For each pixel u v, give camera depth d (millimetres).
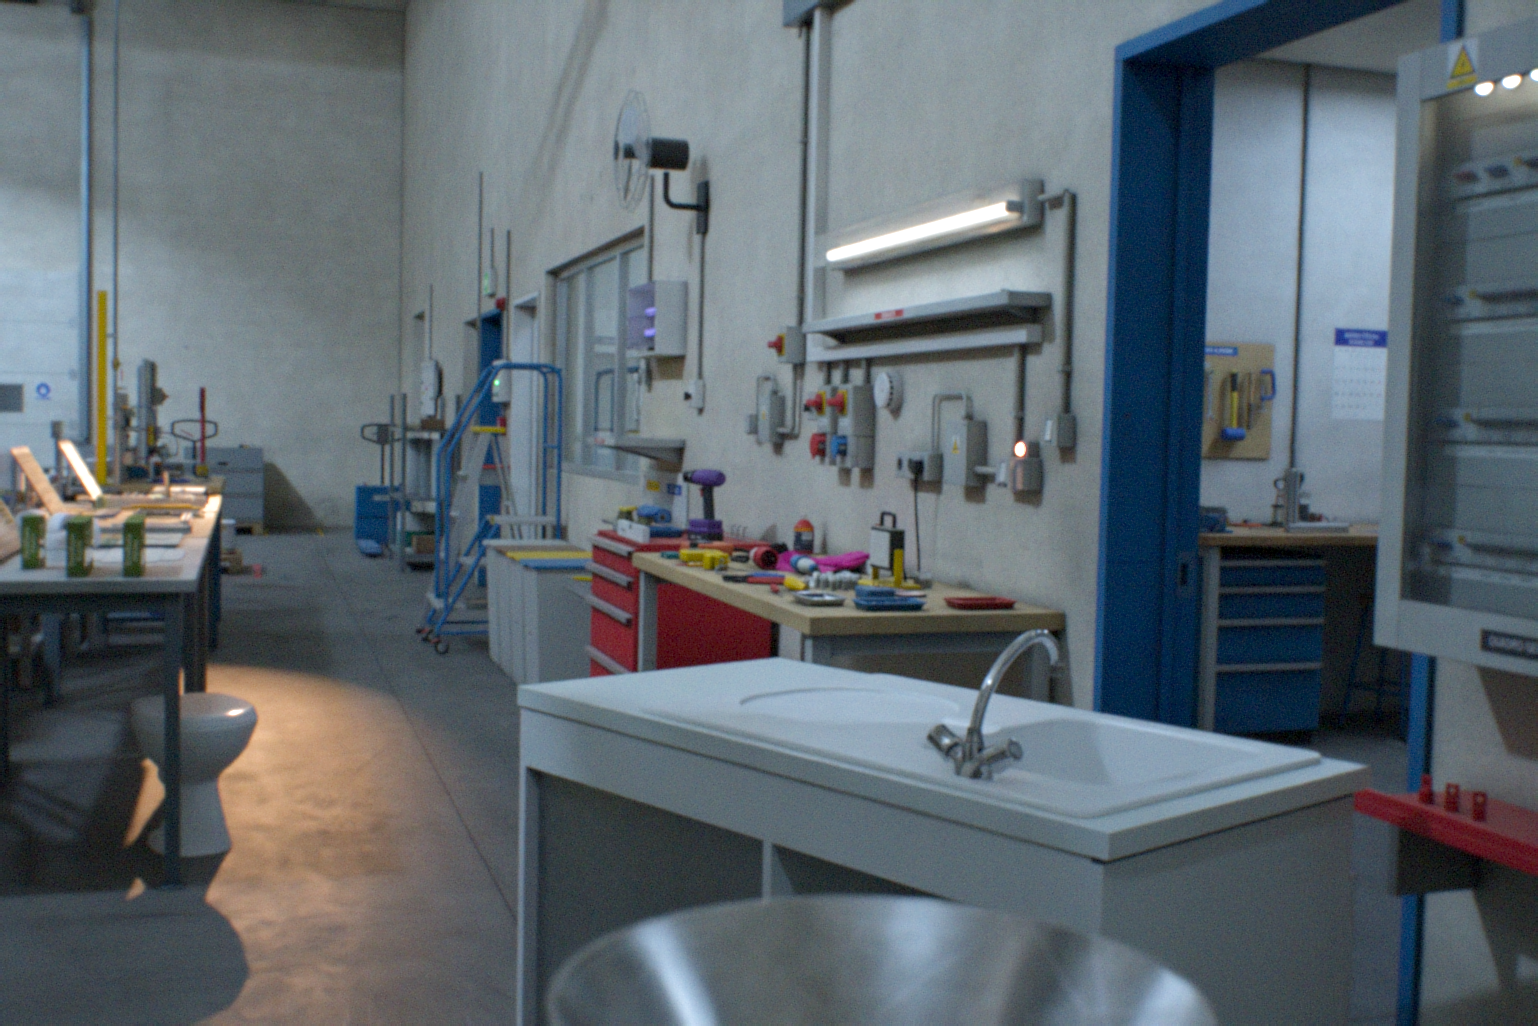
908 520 4343
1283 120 7208
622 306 8070
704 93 6302
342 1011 3458
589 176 8413
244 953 3815
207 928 3993
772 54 5487
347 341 18427
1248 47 3137
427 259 15951
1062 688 3520
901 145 4401
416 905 4226
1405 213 2239
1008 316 3778
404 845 4817
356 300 18431
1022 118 3714
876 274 4572
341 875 4486
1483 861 2317
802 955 480
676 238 6702
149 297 17732
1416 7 6233
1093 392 3397
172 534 5595
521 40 10536
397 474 18693
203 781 4656
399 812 5219
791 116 5292
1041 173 3624
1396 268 2256
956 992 471
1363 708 7535
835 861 2107
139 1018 3387
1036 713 2461
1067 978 457
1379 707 7249
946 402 4111
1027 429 3684
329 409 18409
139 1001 3485
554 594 7239
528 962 2686
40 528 4424
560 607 7253
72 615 10024
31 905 4141
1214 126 7098
